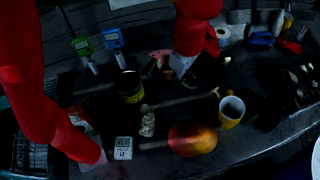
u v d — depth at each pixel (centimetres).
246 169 119.9
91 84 78.7
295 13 87.0
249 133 56.3
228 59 75.1
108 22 90.8
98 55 89.9
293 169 70.1
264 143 52.8
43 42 89.8
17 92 19.8
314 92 59.2
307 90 60.7
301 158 66.9
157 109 67.3
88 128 61.2
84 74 83.2
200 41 38.0
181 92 70.4
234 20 89.8
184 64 44.1
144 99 69.4
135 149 58.9
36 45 18.7
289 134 52.2
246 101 64.0
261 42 77.2
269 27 89.3
